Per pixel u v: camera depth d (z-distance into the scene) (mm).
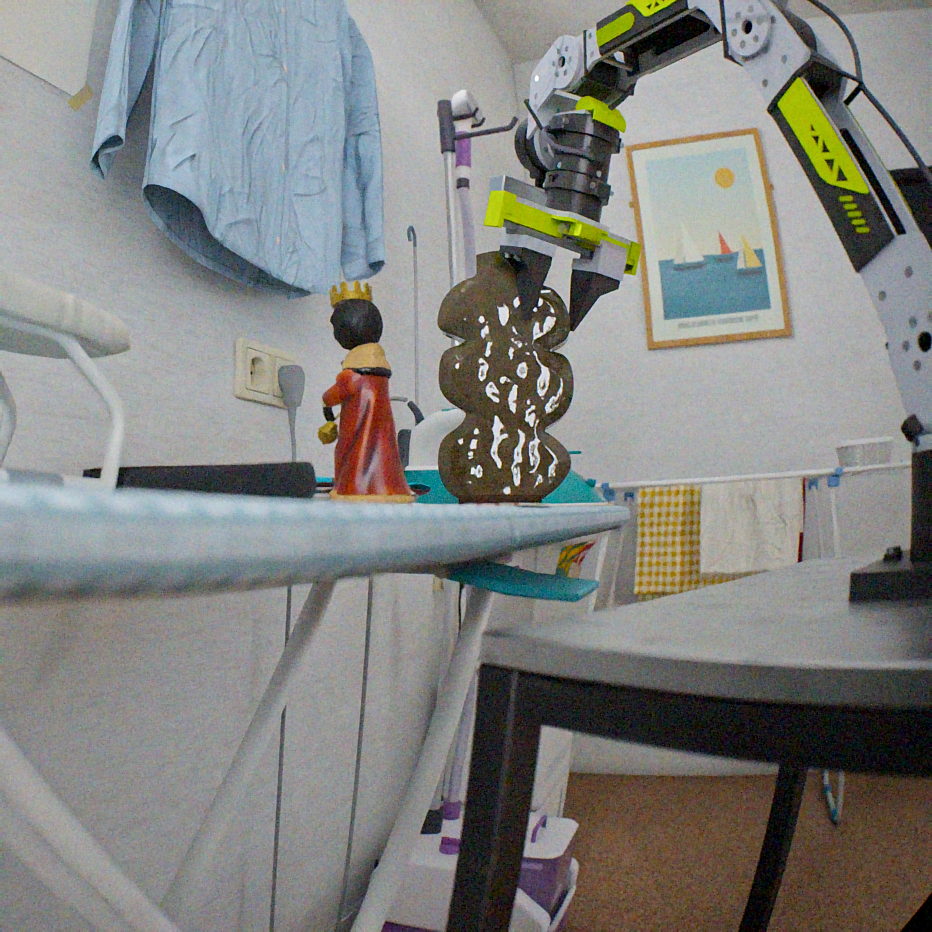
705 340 2147
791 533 1485
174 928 341
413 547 259
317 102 1108
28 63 802
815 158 385
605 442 2311
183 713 919
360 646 1313
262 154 963
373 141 1204
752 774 1746
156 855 847
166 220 890
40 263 803
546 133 701
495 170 2271
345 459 545
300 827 1118
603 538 1777
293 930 1081
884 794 1280
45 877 356
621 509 718
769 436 1983
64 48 847
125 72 785
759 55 434
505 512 359
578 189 667
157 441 929
